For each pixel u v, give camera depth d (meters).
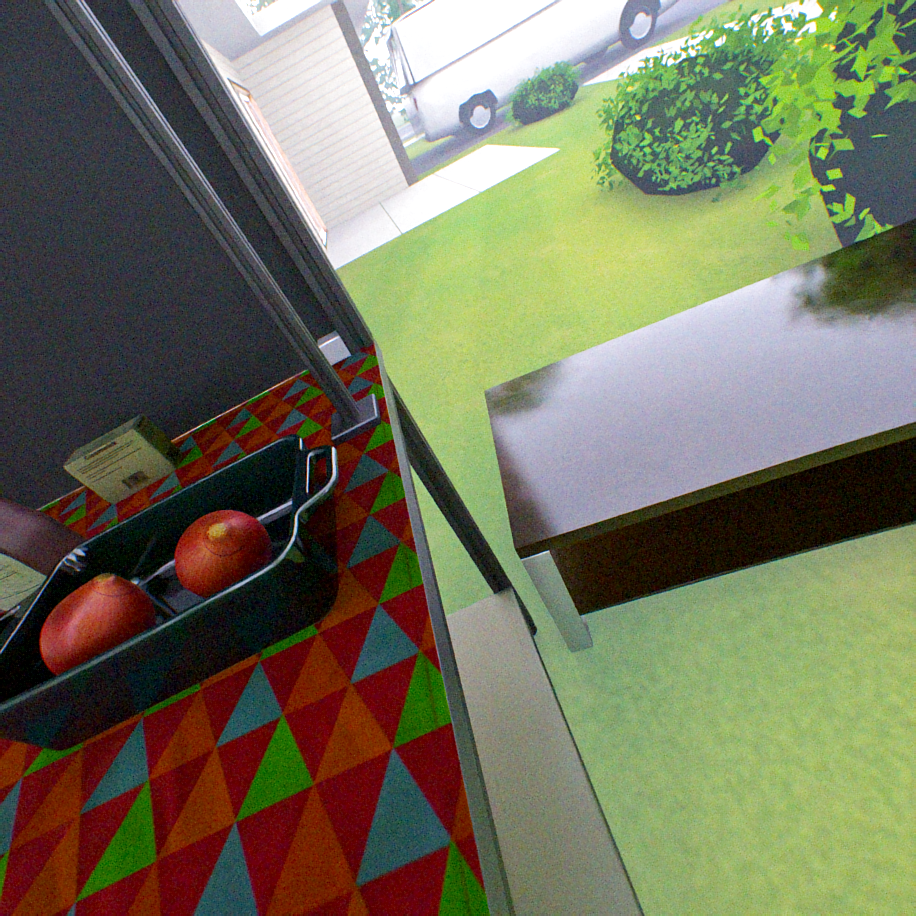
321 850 0.243
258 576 0.307
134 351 0.705
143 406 0.753
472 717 0.927
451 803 0.234
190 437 0.770
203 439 0.739
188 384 0.749
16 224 0.598
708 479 0.849
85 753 0.359
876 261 1.097
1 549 0.419
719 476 0.845
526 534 0.929
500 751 0.862
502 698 0.930
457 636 1.073
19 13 0.508
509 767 0.838
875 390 0.845
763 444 0.856
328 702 0.304
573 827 0.742
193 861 0.267
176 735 0.335
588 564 1.152
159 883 0.266
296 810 0.263
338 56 7.028
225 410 0.786
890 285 1.022
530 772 0.819
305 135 7.448
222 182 0.615
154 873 0.271
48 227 0.605
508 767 0.838
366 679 0.305
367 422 0.537
